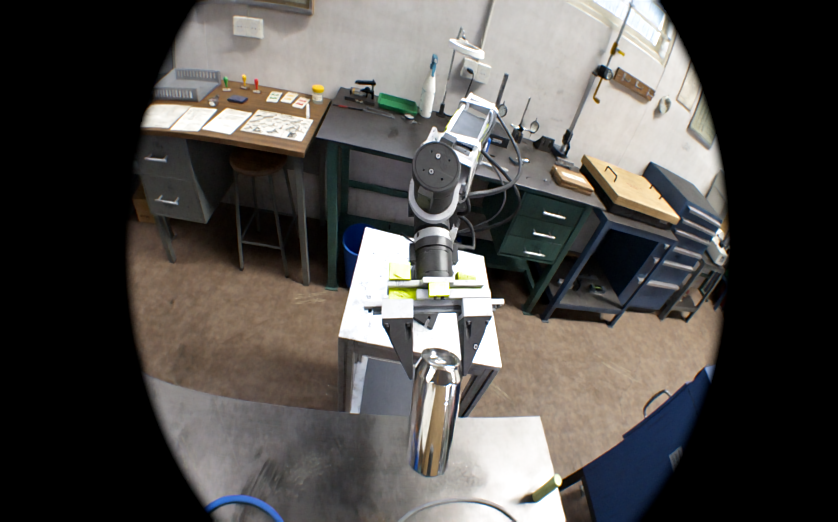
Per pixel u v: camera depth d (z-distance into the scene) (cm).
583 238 240.4
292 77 151.1
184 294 140.4
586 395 168.9
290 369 134.4
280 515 39.9
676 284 219.3
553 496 52.2
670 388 188.9
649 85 164.6
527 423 61.6
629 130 183.4
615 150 192.2
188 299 139.5
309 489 43.7
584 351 192.7
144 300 128.5
